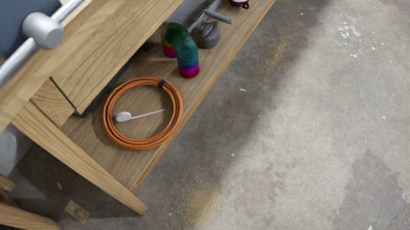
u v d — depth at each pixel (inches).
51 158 46.10
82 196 43.31
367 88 50.89
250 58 54.10
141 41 20.33
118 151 38.25
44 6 9.47
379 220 40.51
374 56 54.13
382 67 52.95
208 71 43.53
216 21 47.94
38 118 14.99
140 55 44.64
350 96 50.20
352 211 41.38
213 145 46.75
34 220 34.02
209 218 41.73
